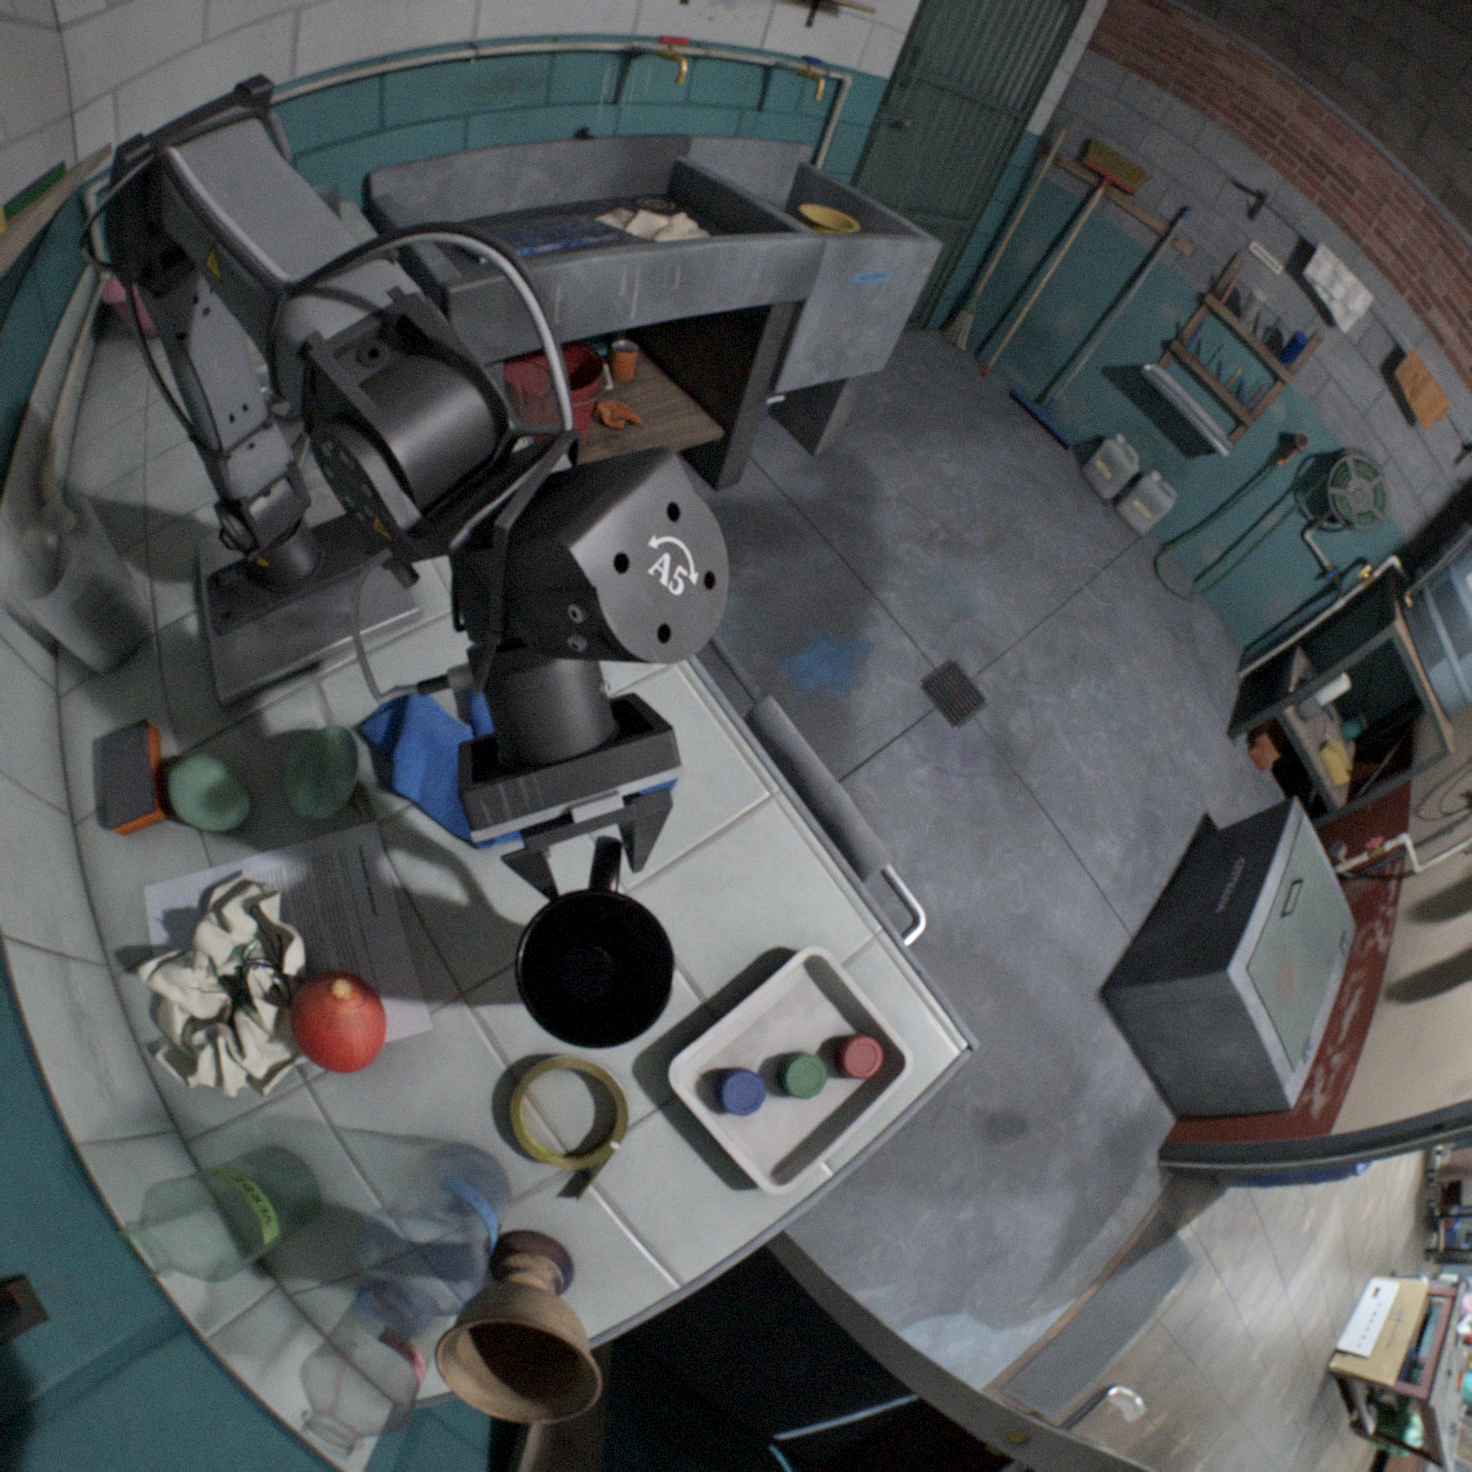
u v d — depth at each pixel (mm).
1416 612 1140
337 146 788
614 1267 326
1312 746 1650
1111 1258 998
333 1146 321
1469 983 477
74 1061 202
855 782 1507
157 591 472
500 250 154
